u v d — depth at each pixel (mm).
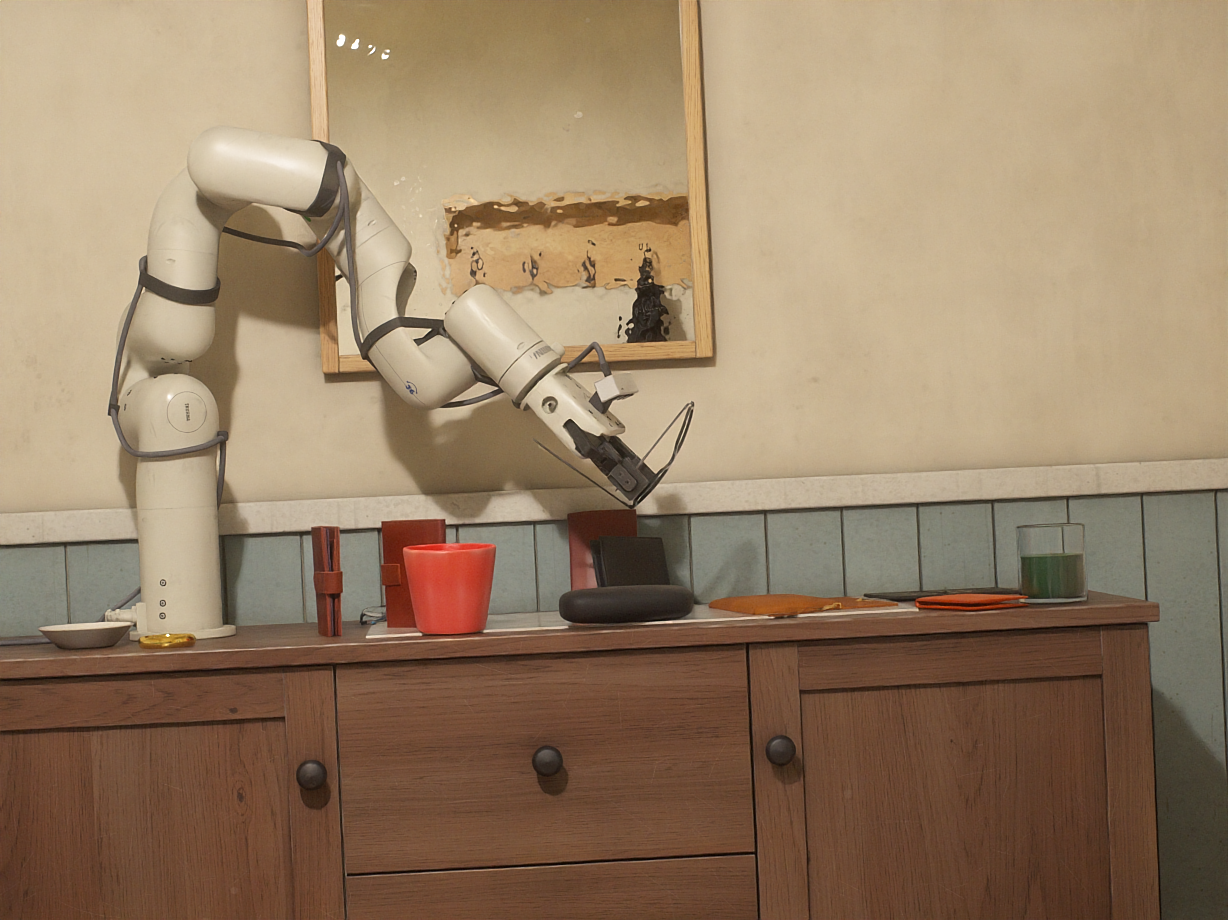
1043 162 3149
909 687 2713
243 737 2661
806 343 3125
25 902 2643
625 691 2683
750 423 3119
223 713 2652
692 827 2686
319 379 3082
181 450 2816
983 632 2711
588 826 2679
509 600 3090
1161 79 3160
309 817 2658
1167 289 3159
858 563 3121
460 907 2668
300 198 2792
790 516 3116
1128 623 2736
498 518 3078
